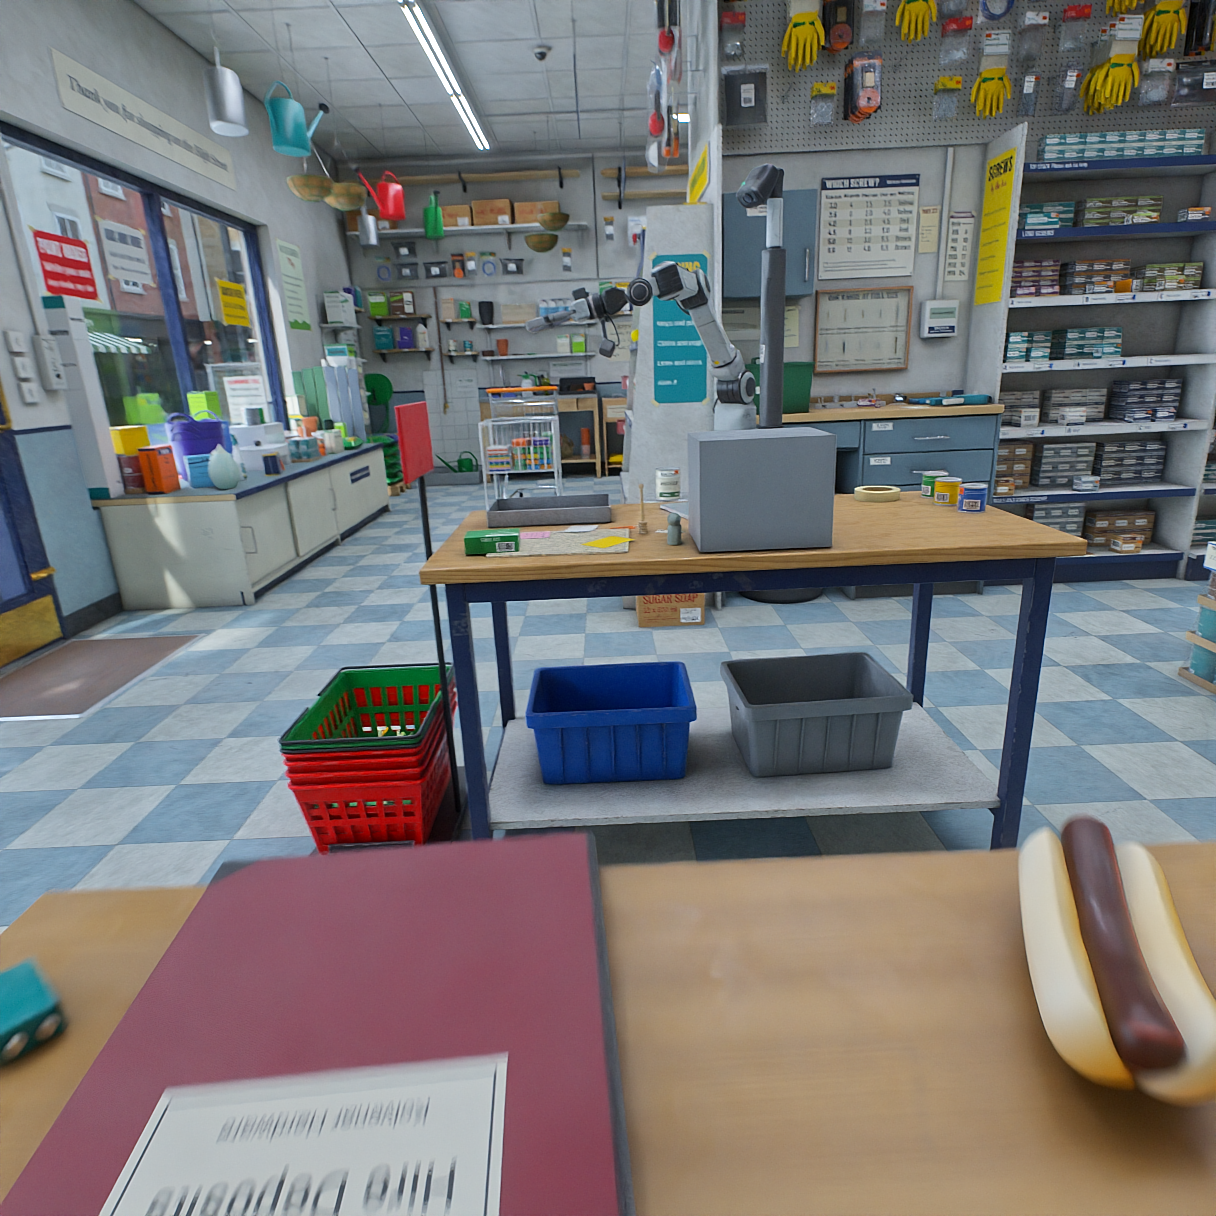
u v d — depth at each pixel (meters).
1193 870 0.420
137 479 4.064
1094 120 3.485
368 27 4.886
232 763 2.393
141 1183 0.257
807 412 3.509
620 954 0.378
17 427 3.408
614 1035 0.311
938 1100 0.297
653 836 1.927
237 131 3.986
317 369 6.342
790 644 3.183
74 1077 0.324
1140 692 2.603
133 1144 0.271
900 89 3.440
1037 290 3.456
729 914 0.402
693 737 2.044
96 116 4.042
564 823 1.703
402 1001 0.327
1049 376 3.819
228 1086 0.291
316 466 5.038
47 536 3.561
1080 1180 0.266
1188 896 0.400
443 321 8.103
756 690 2.040
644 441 3.509
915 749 1.931
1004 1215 0.256
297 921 0.379
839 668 2.040
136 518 3.950
